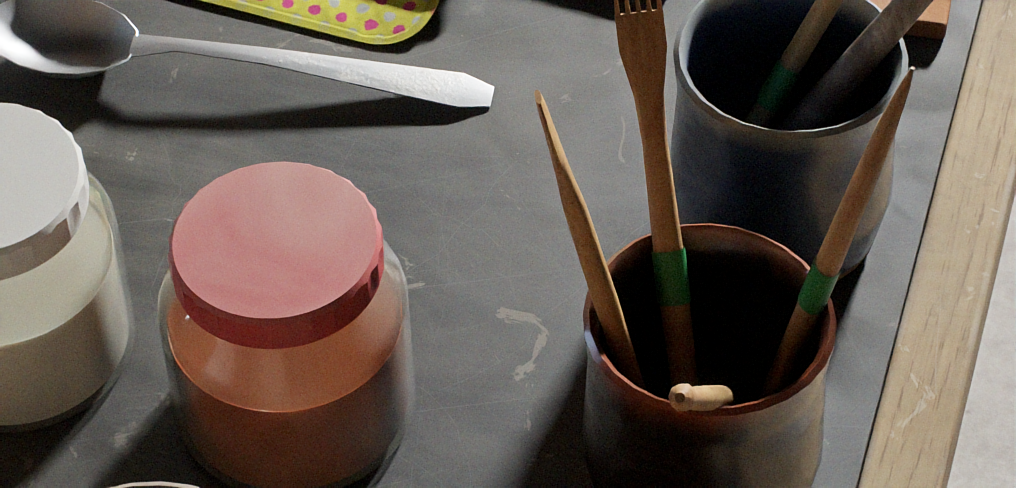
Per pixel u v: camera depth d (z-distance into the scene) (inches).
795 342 36.54
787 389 35.34
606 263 36.74
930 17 43.91
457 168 42.61
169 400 39.96
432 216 42.02
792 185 38.87
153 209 42.23
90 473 39.19
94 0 45.04
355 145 42.95
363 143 42.98
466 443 39.38
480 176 42.50
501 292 41.08
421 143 42.95
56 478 39.15
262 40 44.40
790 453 36.43
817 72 41.10
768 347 38.30
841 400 39.71
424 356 40.36
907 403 39.61
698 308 38.16
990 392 77.63
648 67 36.33
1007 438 76.64
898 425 39.37
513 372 40.15
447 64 43.98
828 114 39.76
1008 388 77.71
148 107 43.54
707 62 40.37
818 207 39.24
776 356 37.00
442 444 39.38
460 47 44.21
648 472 36.47
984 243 41.42
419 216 42.03
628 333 36.39
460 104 43.26
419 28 44.25
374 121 43.26
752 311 37.92
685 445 35.81
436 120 43.24
